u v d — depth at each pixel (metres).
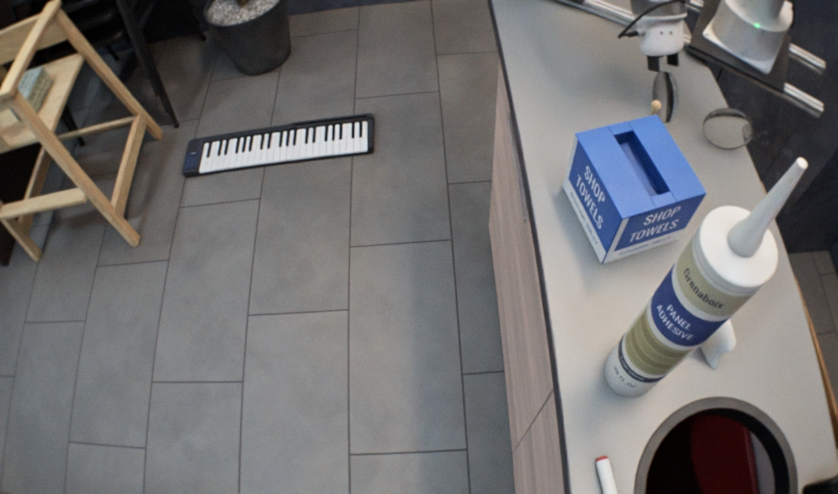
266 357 1.515
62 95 1.366
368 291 1.590
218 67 2.090
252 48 1.880
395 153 1.810
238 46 1.858
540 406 0.844
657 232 0.613
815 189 1.221
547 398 0.786
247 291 1.613
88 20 1.499
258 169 1.820
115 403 1.468
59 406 1.467
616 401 0.570
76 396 1.481
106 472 1.371
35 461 1.383
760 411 0.546
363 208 1.719
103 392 1.485
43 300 1.646
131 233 1.677
